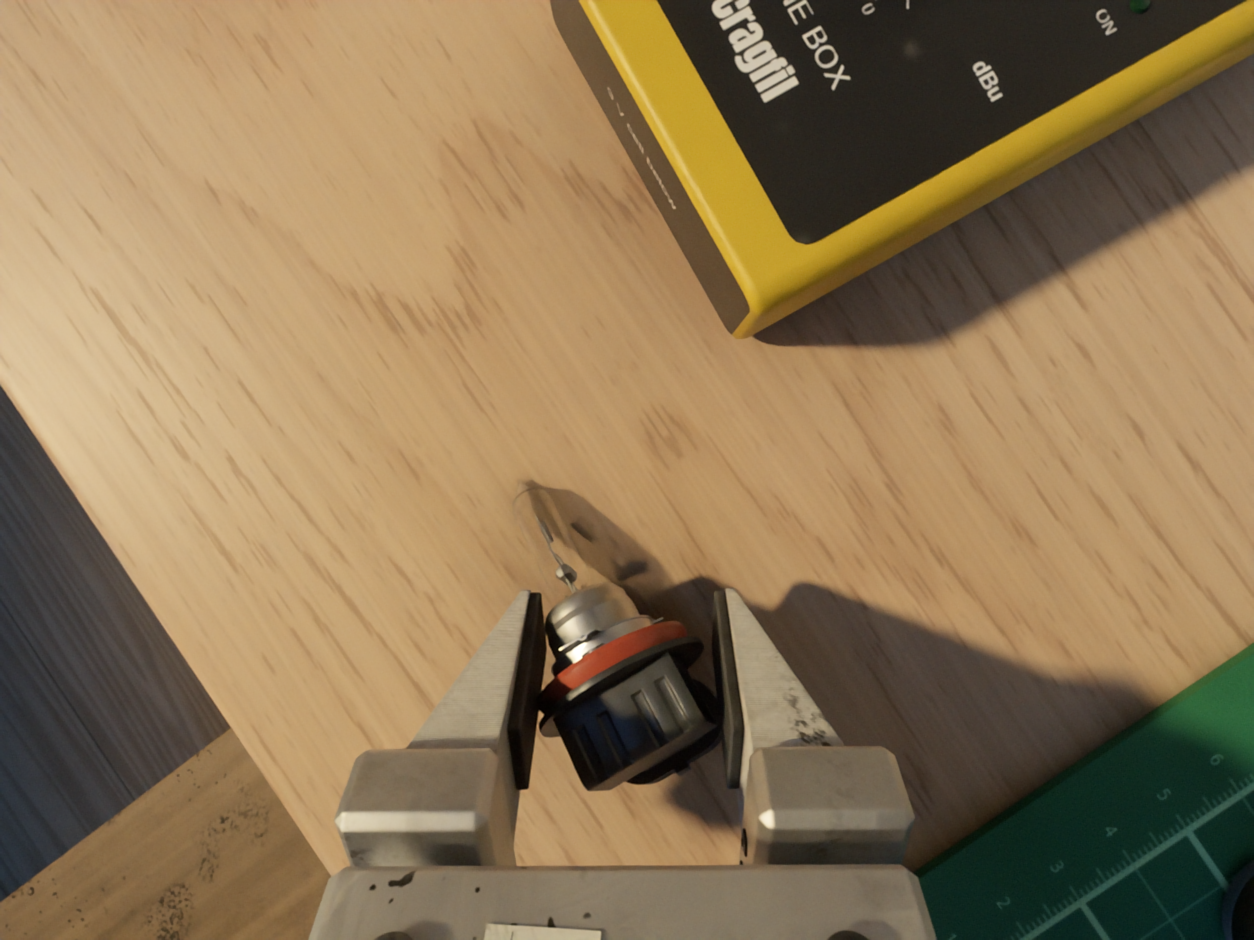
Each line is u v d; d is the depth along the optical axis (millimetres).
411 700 159
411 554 159
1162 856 155
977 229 158
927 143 121
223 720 923
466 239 160
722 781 158
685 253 152
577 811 159
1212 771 155
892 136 121
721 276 132
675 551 159
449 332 160
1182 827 155
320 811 159
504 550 159
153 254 160
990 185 124
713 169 122
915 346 158
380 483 160
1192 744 155
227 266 160
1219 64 130
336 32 160
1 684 927
